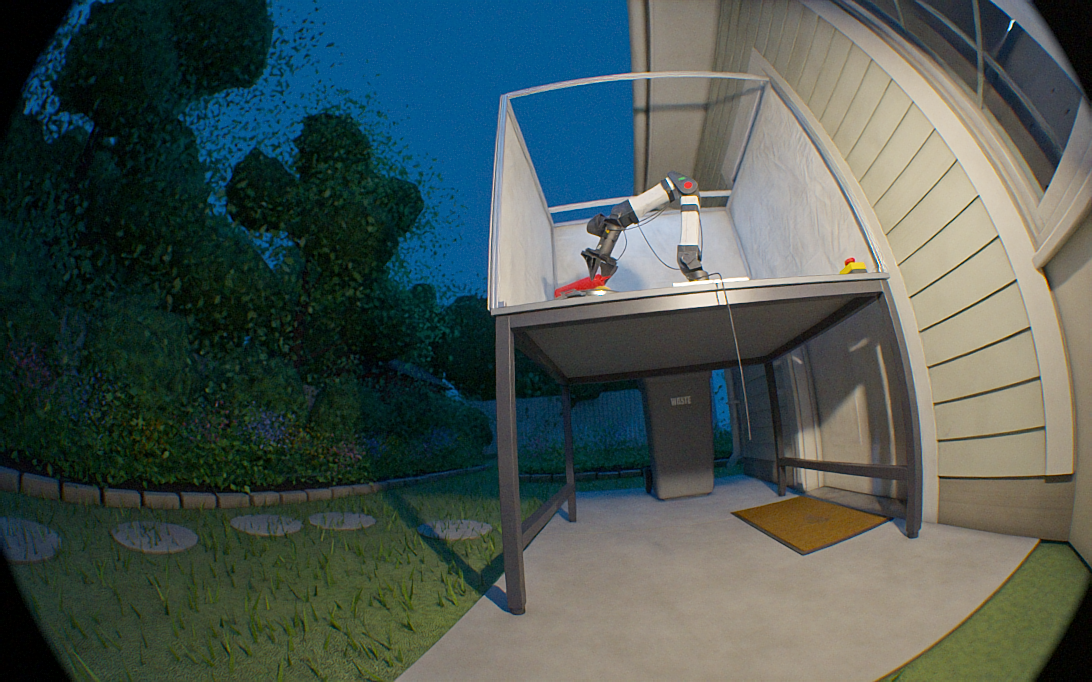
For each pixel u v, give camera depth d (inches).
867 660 7.40
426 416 195.06
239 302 118.01
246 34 73.89
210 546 23.21
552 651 18.99
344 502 71.97
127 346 37.24
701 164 95.76
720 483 83.18
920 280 22.44
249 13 65.59
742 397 90.37
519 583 26.33
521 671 16.26
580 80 43.31
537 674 15.91
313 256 172.03
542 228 71.96
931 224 18.78
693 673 13.71
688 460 73.73
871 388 37.87
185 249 90.63
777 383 66.90
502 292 39.35
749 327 42.55
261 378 95.59
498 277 35.24
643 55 64.01
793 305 34.41
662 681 13.62
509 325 33.74
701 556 35.44
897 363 24.17
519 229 50.84
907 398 22.34
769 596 20.95
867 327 38.38
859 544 22.99
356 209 159.67
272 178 157.67
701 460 73.06
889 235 26.77
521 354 496.58
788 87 37.35
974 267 13.68
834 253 36.67
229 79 95.50
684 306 30.53
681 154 98.14
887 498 30.59
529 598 29.16
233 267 106.17
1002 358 10.71
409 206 226.12
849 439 43.58
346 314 228.79
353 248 173.50
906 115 16.70
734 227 73.83
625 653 17.84
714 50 57.76
